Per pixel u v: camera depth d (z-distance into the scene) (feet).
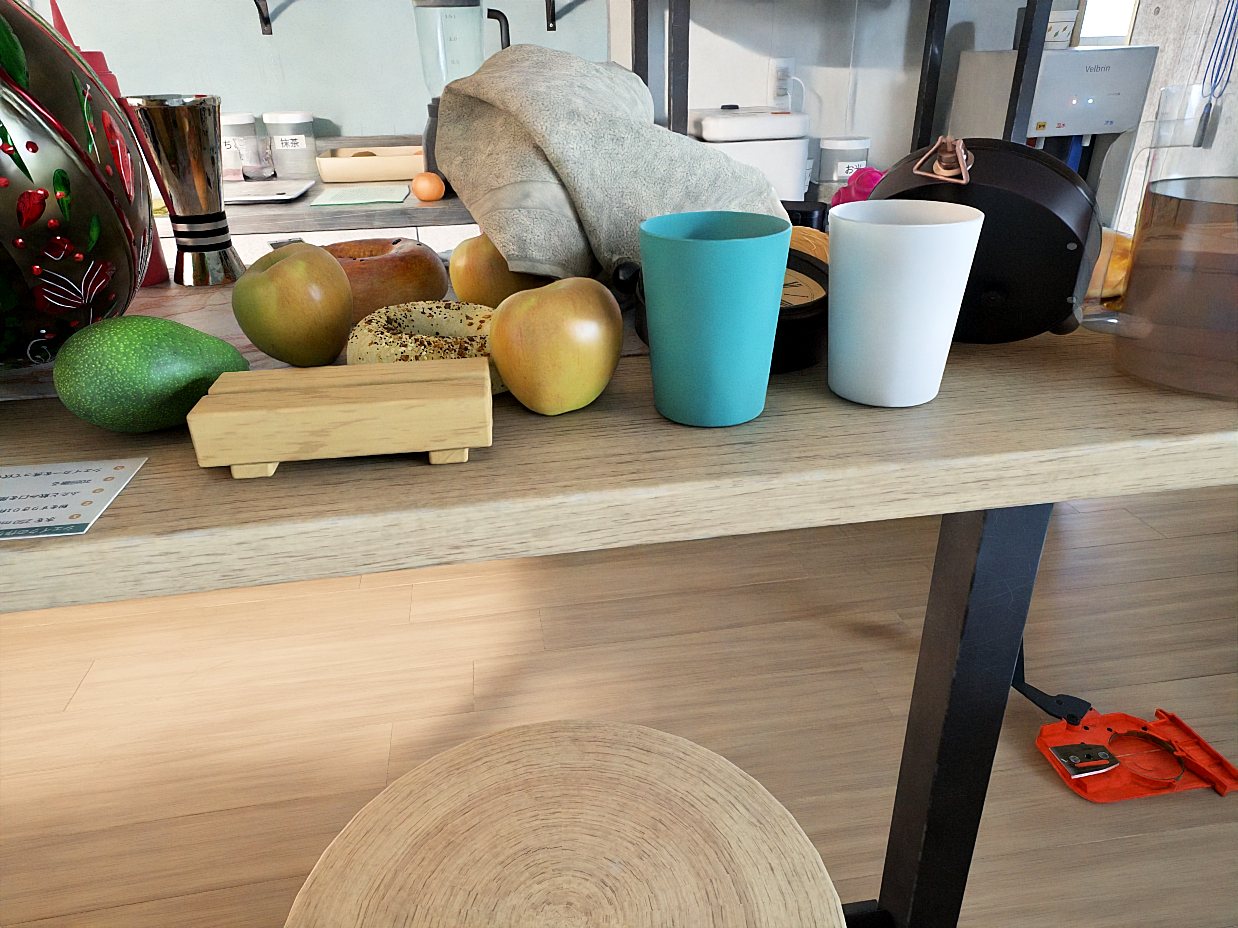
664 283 1.309
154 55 6.468
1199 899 4.055
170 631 6.053
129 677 5.621
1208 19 9.992
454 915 1.596
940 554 2.496
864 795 4.613
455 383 1.303
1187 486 1.375
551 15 6.693
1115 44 11.770
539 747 1.966
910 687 5.366
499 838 1.745
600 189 1.818
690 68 7.102
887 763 4.812
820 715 5.158
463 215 5.425
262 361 1.731
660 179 1.915
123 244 1.521
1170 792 4.577
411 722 5.178
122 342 1.317
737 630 5.913
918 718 2.732
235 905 4.115
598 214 1.799
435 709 5.274
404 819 1.794
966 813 2.764
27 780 4.858
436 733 5.090
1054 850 4.295
